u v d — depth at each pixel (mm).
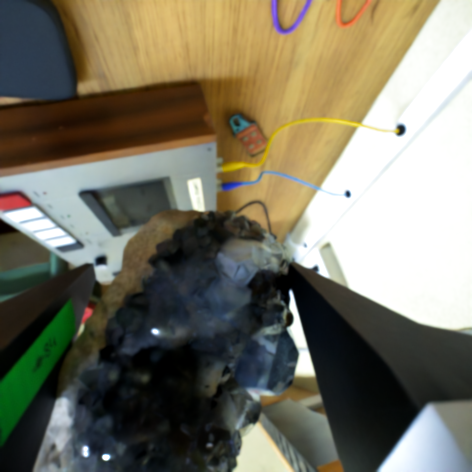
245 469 1249
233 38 288
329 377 70
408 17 318
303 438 435
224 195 568
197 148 300
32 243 1639
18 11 209
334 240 637
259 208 662
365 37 326
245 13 270
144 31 262
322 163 551
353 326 60
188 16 260
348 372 61
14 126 279
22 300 67
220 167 396
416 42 349
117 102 298
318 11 286
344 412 63
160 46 278
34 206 313
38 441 61
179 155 302
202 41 283
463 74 289
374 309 68
